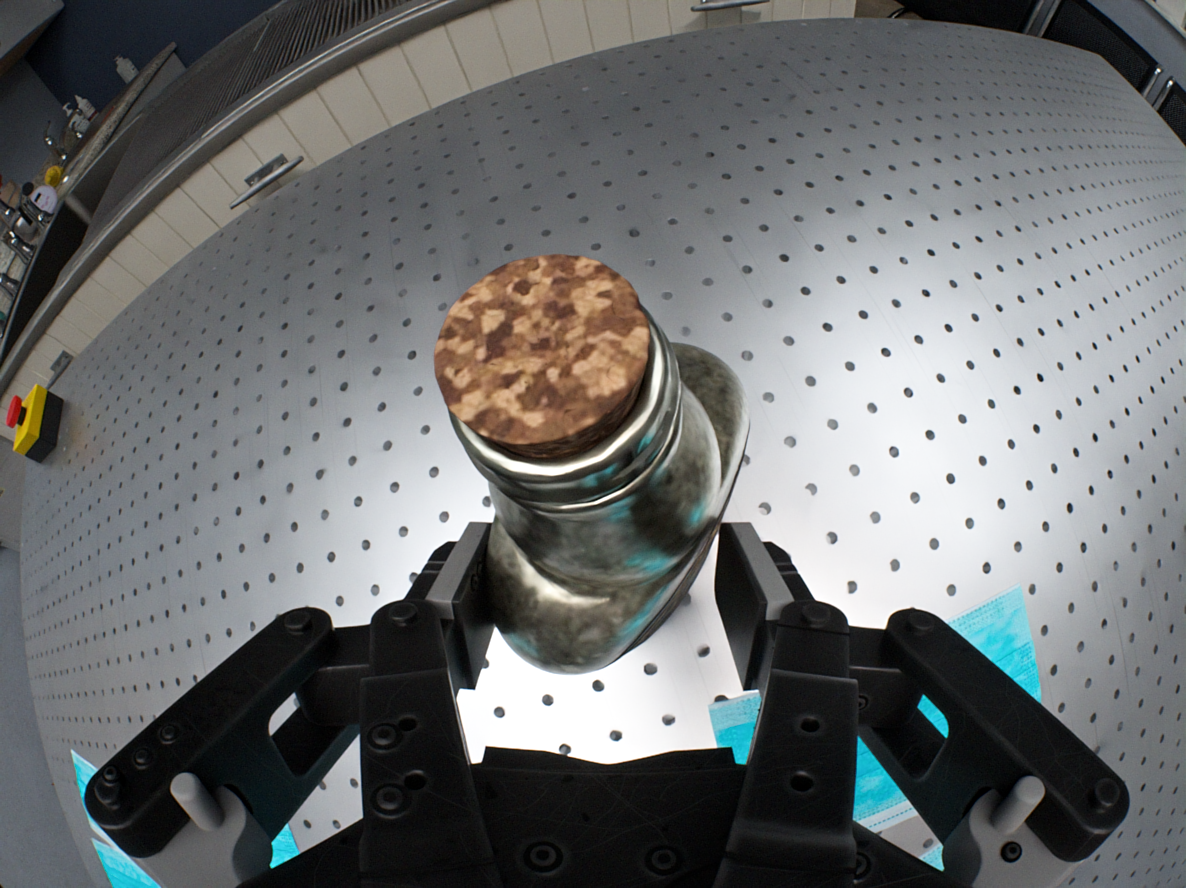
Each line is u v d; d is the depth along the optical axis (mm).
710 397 105
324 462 279
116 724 237
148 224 397
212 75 523
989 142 295
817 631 75
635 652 222
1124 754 138
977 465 222
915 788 59
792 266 276
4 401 397
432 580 100
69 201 581
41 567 310
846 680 57
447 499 259
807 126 316
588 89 365
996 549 206
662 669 217
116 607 272
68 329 419
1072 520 200
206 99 469
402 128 384
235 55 531
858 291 265
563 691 220
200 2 994
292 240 357
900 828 168
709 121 328
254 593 258
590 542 73
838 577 218
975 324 247
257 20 559
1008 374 234
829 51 352
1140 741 136
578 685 220
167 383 334
